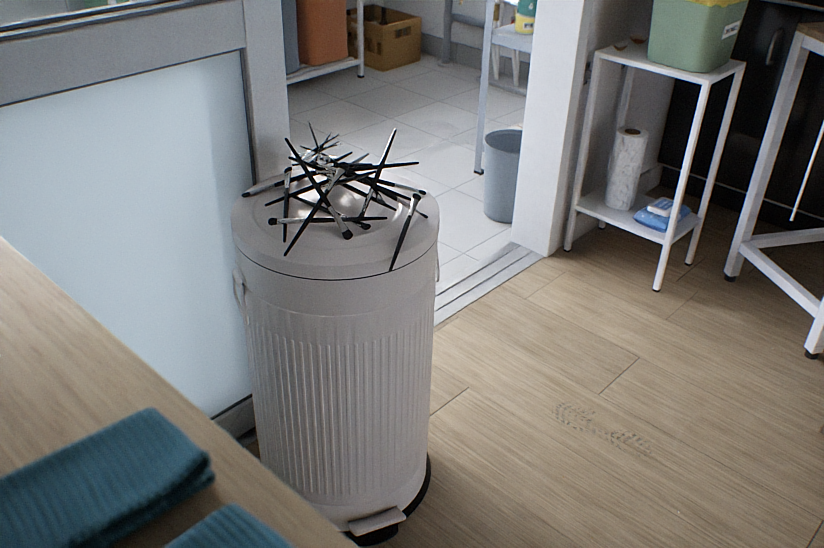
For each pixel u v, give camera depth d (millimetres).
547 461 1549
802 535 1412
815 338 1820
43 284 530
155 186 1201
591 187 2272
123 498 358
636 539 1394
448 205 2479
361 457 1279
